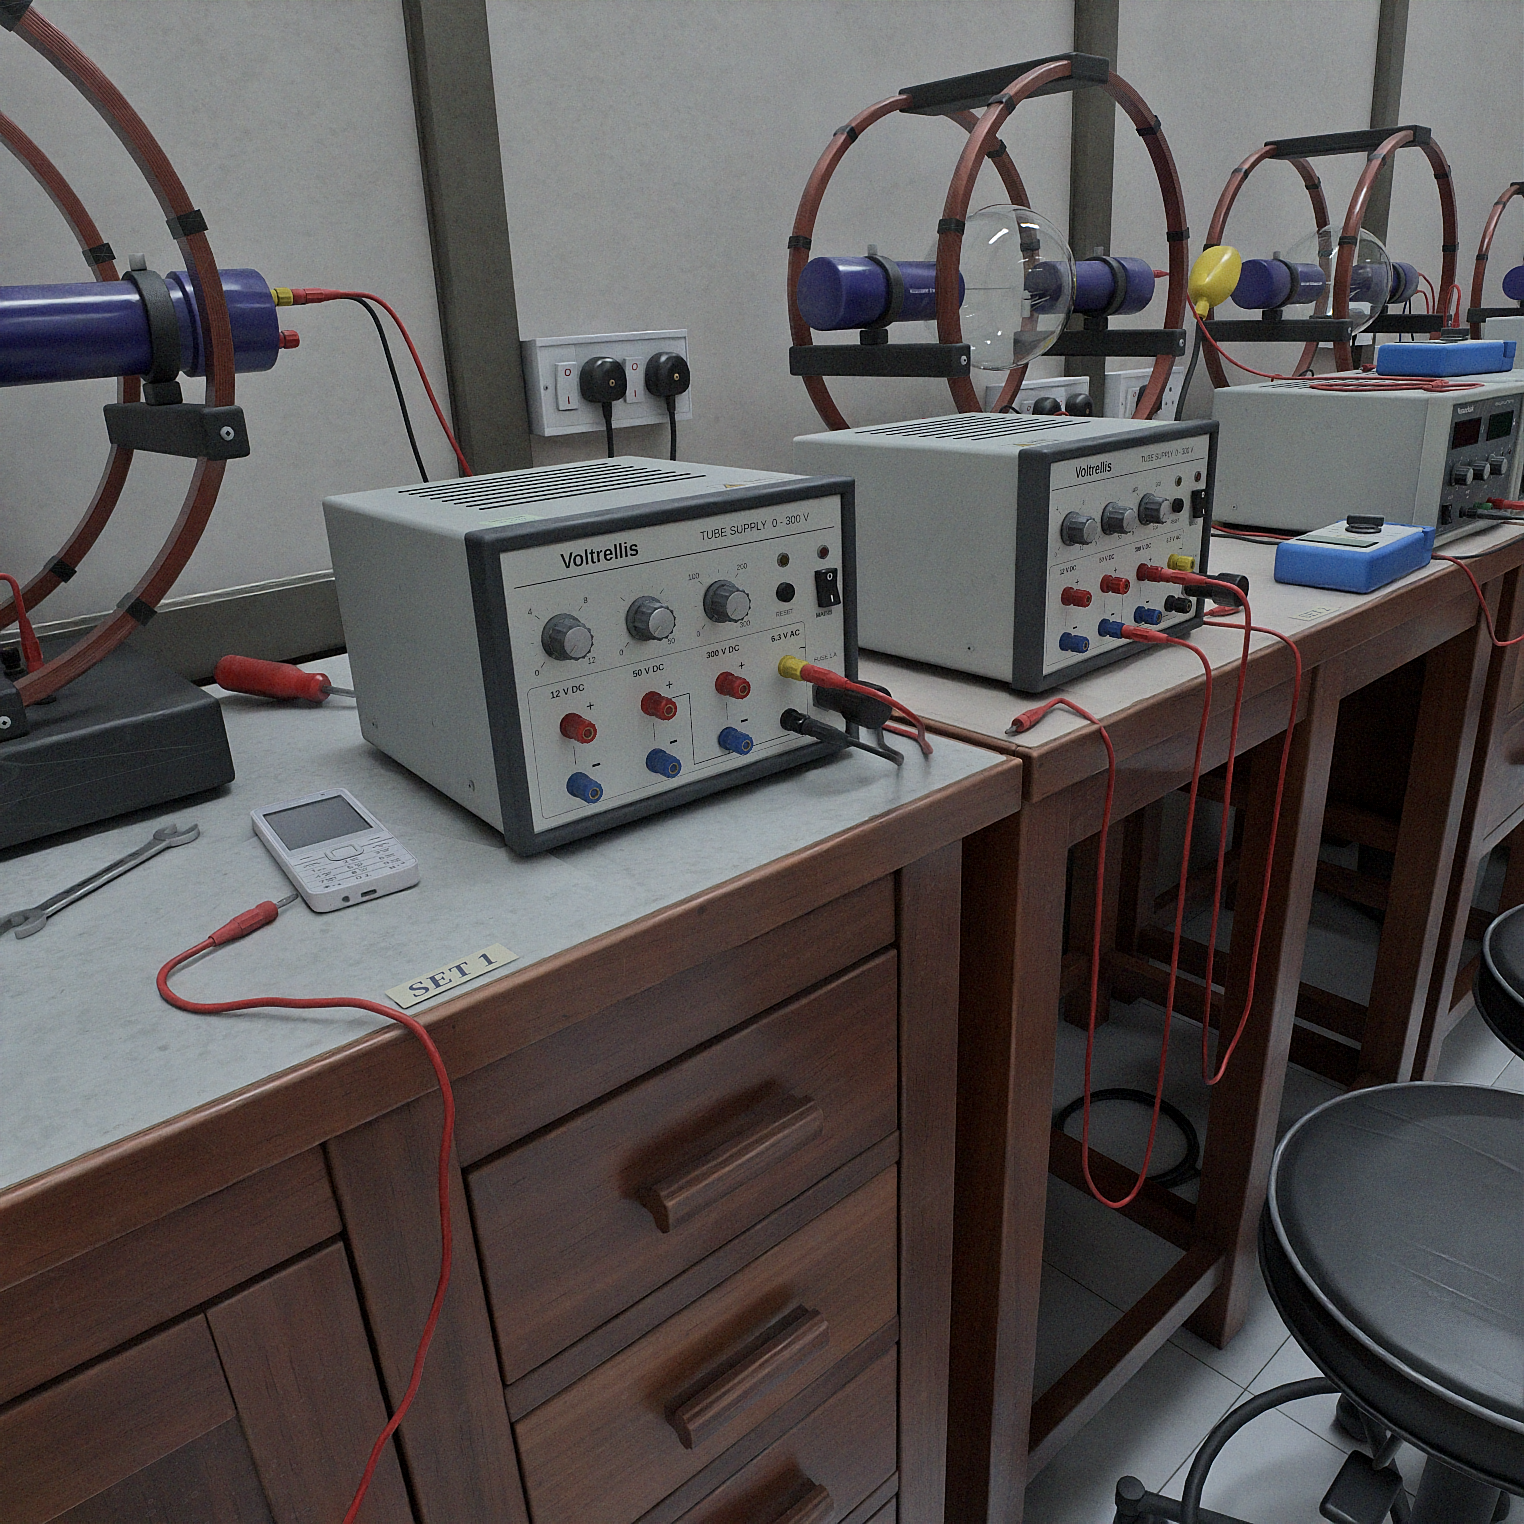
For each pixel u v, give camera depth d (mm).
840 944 671
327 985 487
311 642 998
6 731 616
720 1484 723
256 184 901
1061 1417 1084
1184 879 833
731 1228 663
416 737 669
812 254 1289
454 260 998
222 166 882
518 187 1046
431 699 634
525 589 548
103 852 626
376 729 725
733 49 1157
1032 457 734
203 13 845
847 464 858
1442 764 1366
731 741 637
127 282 694
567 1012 508
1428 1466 888
